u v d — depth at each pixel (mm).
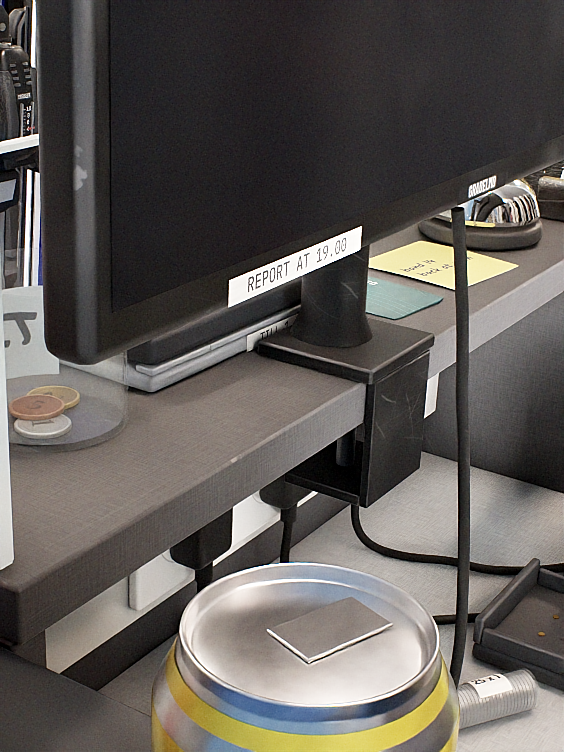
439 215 867
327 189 448
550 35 587
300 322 667
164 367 612
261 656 265
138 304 372
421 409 691
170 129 365
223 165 391
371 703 248
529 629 802
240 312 653
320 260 456
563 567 891
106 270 356
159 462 544
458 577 639
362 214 475
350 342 660
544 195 940
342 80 439
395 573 887
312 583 293
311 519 933
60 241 351
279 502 801
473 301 761
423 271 807
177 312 390
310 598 287
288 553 833
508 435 1021
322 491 675
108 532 487
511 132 575
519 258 848
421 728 256
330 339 658
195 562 728
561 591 843
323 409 608
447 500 991
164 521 515
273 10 394
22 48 1285
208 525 724
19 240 1507
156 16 347
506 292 780
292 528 827
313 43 418
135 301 370
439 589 869
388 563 899
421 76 488
